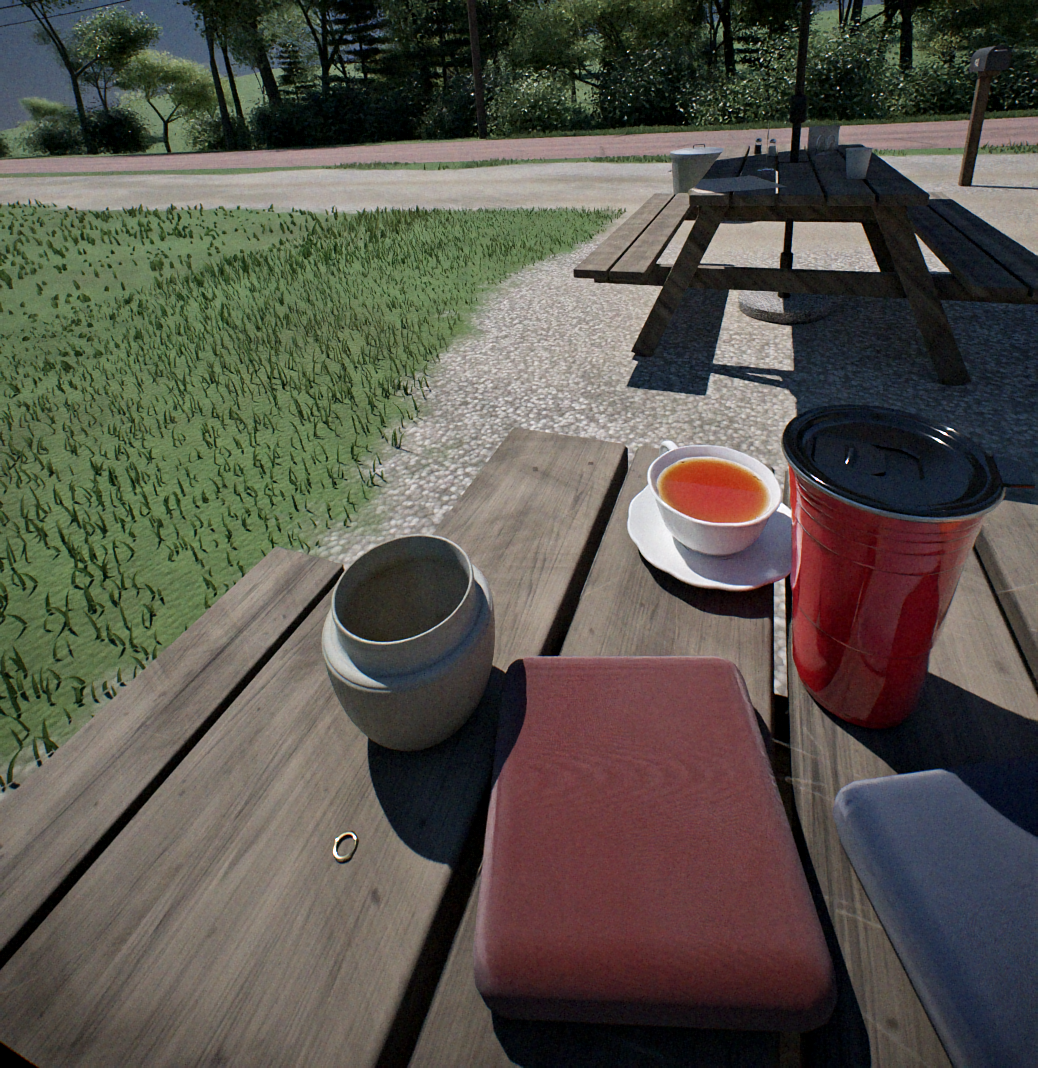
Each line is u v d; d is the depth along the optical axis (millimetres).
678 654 398
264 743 651
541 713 331
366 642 308
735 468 505
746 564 460
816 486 298
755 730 320
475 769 338
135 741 664
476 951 248
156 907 290
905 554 286
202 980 265
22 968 492
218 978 265
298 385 2456
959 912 246
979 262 2097
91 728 683
